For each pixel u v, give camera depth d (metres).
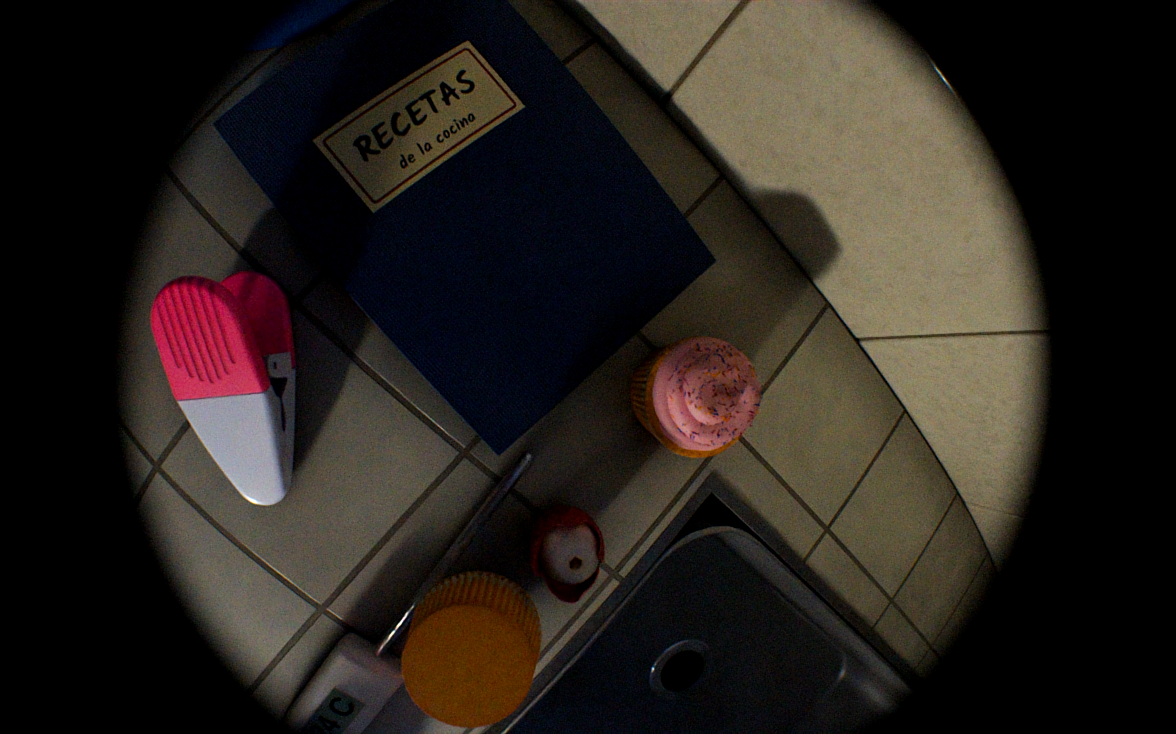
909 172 0.158
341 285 0.175
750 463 0.249
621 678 0.425
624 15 0.195
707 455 0.205
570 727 0.411
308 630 0.187
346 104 0.172
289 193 0.167
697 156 0.236
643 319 0.210
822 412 0.262
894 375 0.267
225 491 0.177
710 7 0.162
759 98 0.184
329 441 0.190
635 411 0.222
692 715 0.449
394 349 0.197
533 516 0.216
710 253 0.219
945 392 0.240
